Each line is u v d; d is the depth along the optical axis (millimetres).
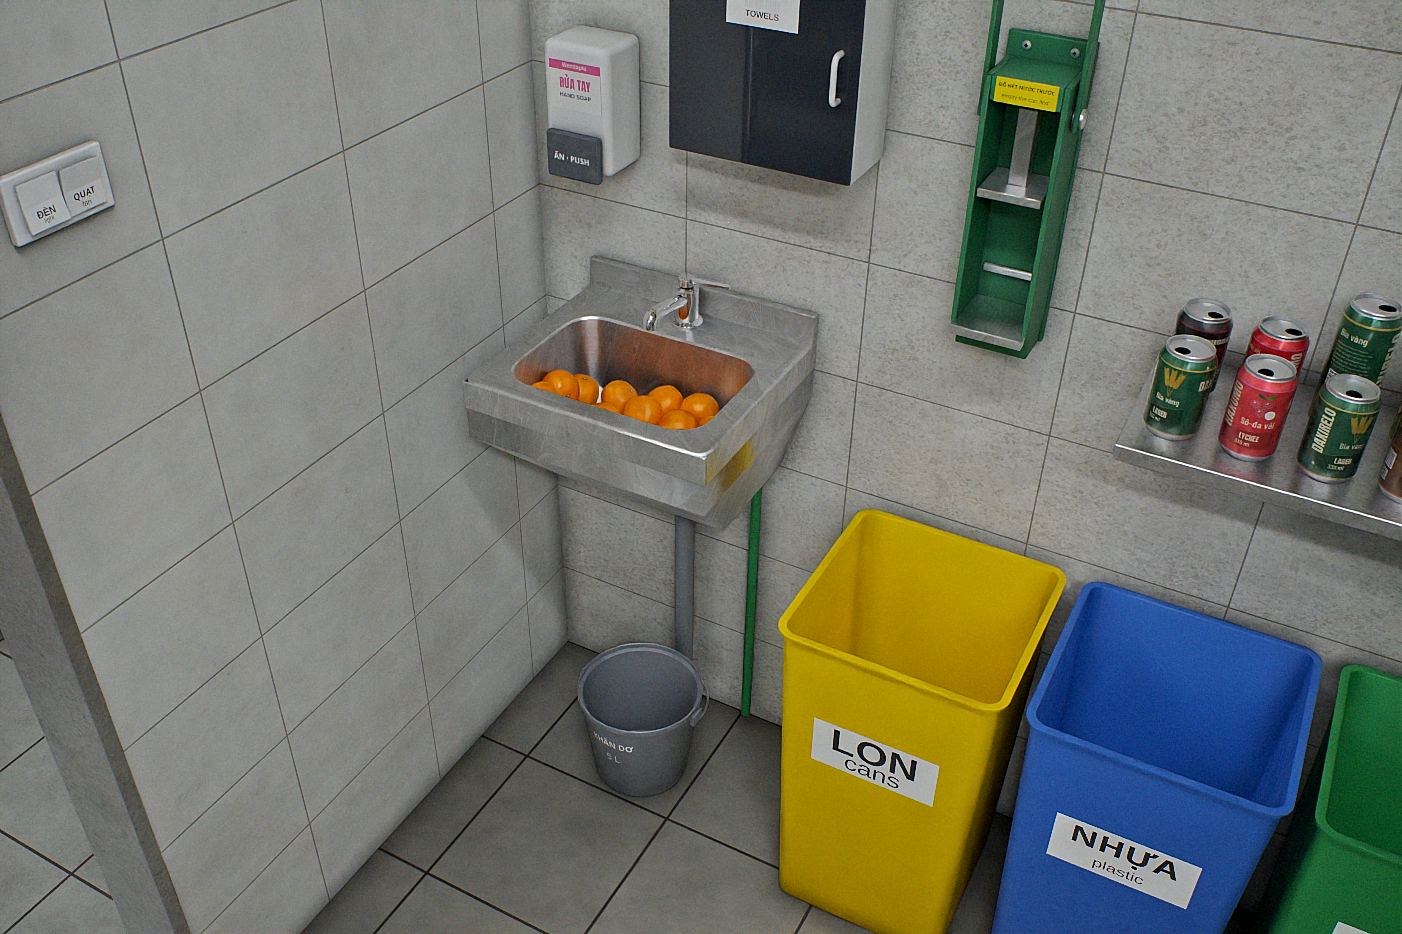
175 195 1413
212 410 1559
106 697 1538
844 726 1834
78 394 1375
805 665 1804
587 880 2156
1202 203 1564
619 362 2020
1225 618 1850
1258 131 1490
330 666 1928
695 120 1714
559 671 2562
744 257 1934
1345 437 1394
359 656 1988
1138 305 1671
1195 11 1456
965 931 2084
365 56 1615
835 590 1977
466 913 2100
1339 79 1420
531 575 2413
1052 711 1847
